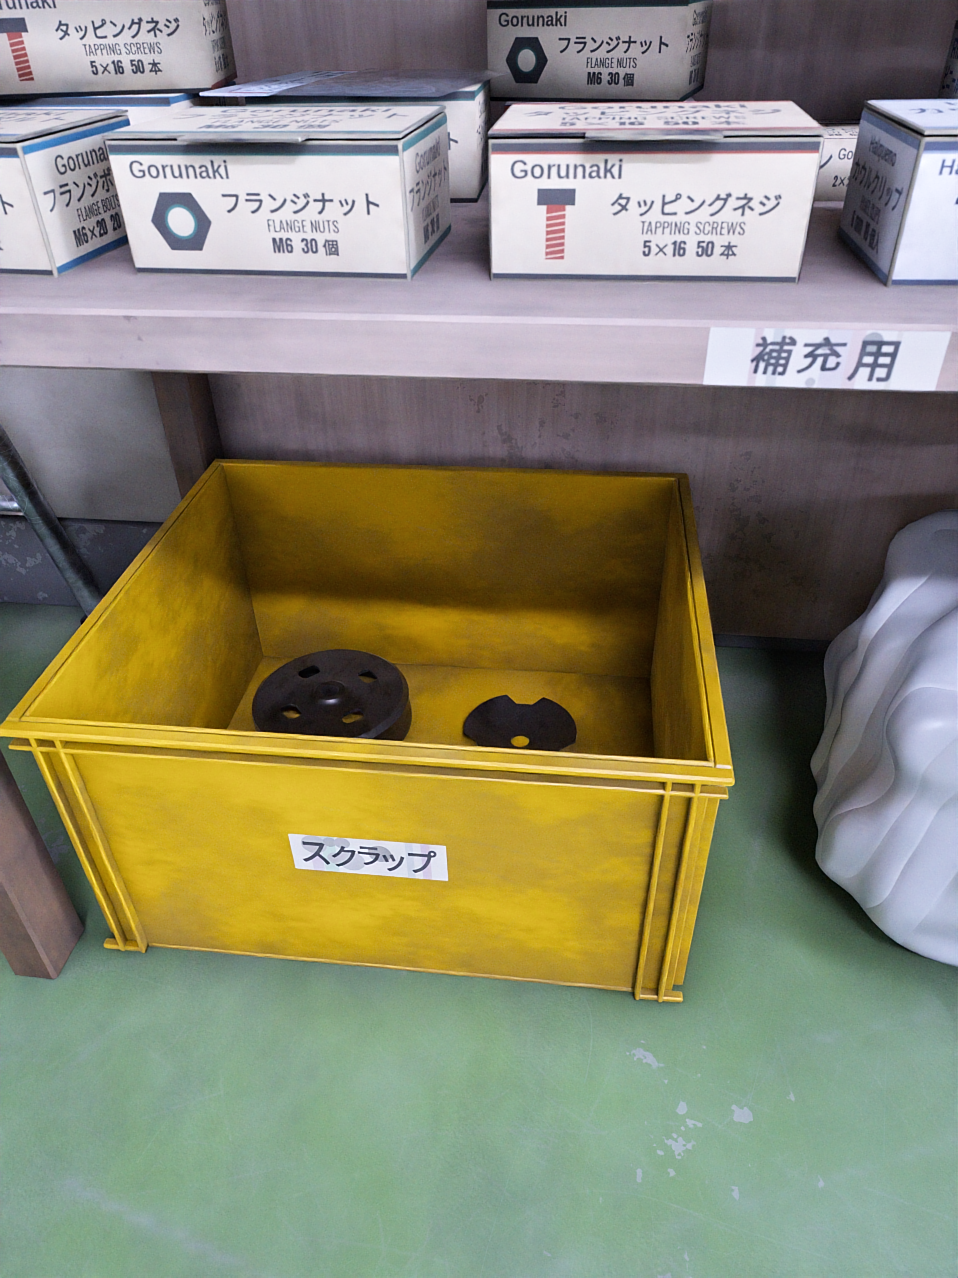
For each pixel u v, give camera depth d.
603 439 0.728
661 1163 0.481
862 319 0.274
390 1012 0.554
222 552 0.730
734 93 0.576
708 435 0.714
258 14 0.586
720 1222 0.457
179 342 0.303
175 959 0.587
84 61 0.410
